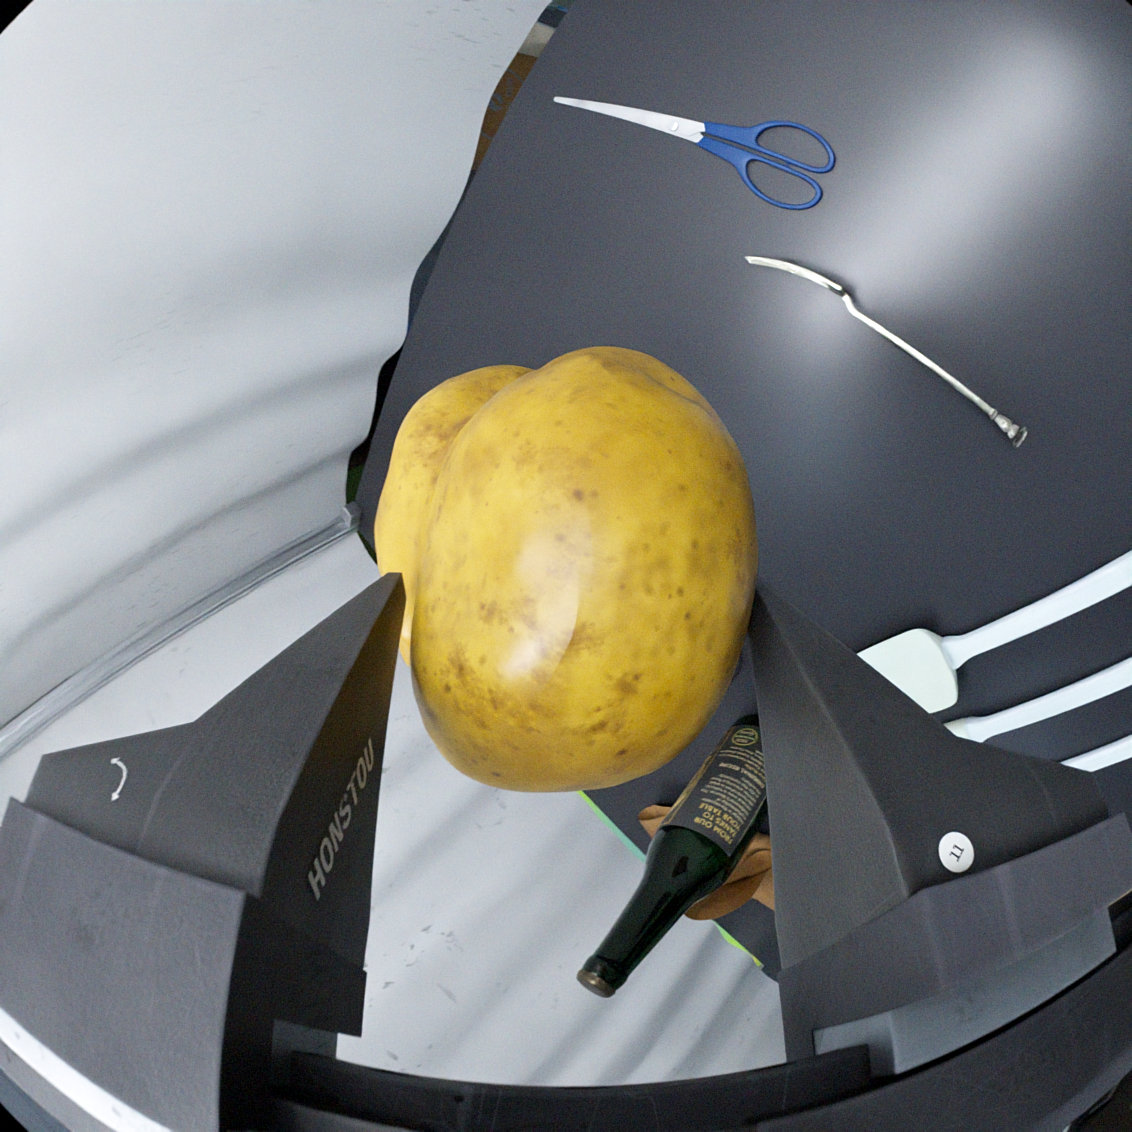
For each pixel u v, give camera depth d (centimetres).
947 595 28.2
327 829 5.7
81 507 30.0
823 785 6.3
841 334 25.7
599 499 6.7
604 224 30.3
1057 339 18.3
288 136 21.5
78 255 16.2
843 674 7.2
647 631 6.7
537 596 6.8
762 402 30.4
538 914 53.8
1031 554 23.8
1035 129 13.2
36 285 14.9
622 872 61.3
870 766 5.5
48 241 13.9
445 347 43.1
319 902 5.1
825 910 5.6
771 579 35.4
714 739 45.4
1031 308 18.6
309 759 5.4
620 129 26.3
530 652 6.8
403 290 41.8
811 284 25.3
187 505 40.2
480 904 51.5
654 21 20.9
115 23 7.0
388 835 51.8
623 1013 50.8
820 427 28.9
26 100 6.4
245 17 12.5
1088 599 21.6
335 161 25.1
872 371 25.6
